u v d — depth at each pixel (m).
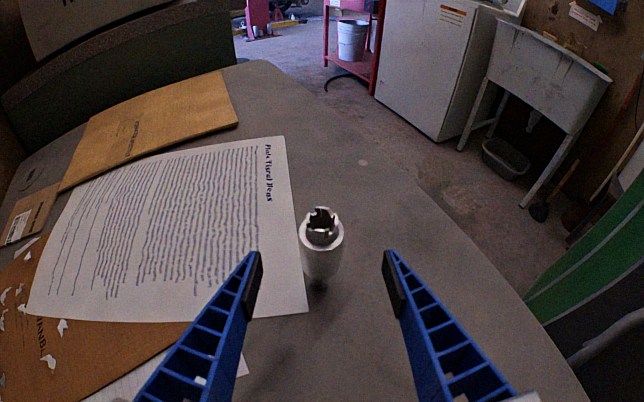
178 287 0.176
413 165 1.403
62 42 0.275
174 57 0.441
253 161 0.271
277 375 0.145
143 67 0.417
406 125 1.669
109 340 0.143
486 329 0.158
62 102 0.348
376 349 0.156
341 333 0.163
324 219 0.138
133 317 0.157
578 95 0.671
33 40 0.224
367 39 2.299
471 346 0.065
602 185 0.854
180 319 0.160
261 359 0.151
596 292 0.290
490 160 1.377
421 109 1.494
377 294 0.181
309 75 2.196
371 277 0.190
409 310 0.086
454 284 0.184
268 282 0.186
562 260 0.714
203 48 0.461
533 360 0.137
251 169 0.263
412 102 1.535
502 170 1.328
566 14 0.755
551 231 1.104
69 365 0.123
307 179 0.255
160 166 0.268
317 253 0.130
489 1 0.970
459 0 0.889
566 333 0.352
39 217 0.216
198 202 0.233
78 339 0.138
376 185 0.250
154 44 0.397
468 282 0.184
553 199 1.261
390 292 0.105
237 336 0.083
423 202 0.237
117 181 0.250
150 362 0.141
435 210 0.231
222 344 0.069
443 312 0.080
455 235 0.213
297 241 0.209
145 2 0.329
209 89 0.388
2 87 0.241
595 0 0.488
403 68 1.463
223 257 0.197
